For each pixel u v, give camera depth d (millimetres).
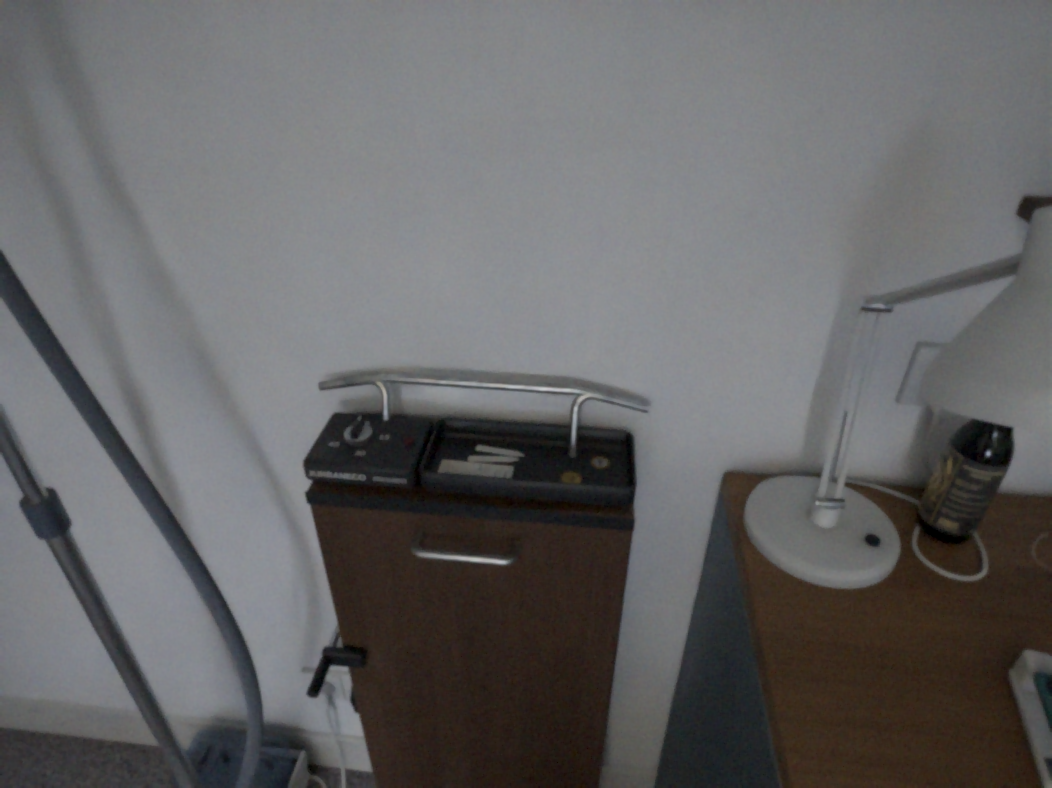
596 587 831
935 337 748
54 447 1000
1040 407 358
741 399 821
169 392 916
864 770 548
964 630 664
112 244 799
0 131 737
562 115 663
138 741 1456
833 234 697
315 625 1173
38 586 1200
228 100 691
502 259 754
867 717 587
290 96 682
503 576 838
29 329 629
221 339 858
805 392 805
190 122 708
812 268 720
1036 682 572
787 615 678
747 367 795
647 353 800
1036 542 766
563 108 659
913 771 548
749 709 676
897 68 608
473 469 799
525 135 677
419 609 893
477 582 850
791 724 581
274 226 763
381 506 792
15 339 895
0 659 1354
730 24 604
